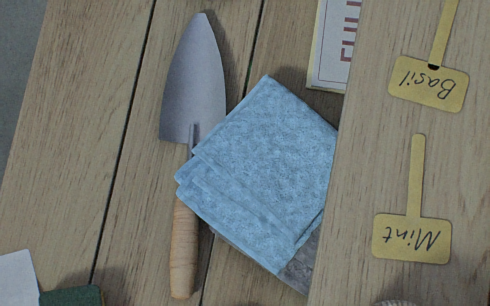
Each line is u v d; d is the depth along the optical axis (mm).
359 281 978
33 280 1329
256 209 1306
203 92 1377
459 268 981
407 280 978
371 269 981
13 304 1323
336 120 1377
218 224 1316
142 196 1354
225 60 1395
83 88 1386
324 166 1308
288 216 1298
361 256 983
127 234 1343
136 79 1396
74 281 1330
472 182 999
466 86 1018
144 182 1358
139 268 1334
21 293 1326
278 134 1321
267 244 1309
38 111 1379
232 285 1329
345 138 1008
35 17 2281
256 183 1307
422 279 979
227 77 1390
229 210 1315
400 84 1018
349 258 983
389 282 978
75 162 1364
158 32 1403
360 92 1018
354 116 1013
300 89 1386
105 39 1401
